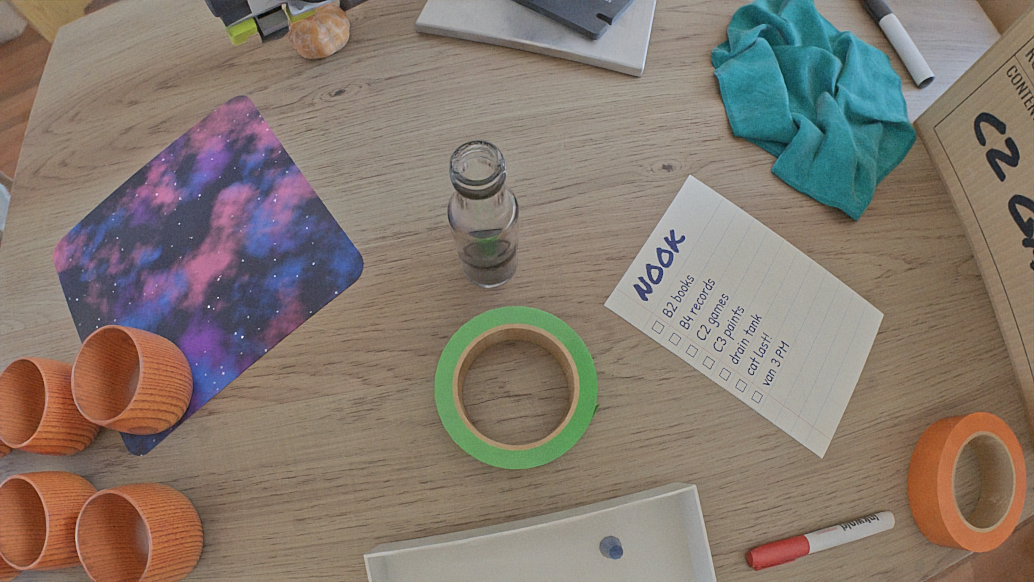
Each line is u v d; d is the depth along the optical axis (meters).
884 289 0.389
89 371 0.299
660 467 0.346
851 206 0.394
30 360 0.284
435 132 0.423
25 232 0.395
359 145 0.419
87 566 0.248
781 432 0.354
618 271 0.389
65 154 0.421
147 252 0.388
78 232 0.393
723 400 0.361
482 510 0.337
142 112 0.434
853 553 0.325
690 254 0.392
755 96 0.424
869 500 0.337
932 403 0.359
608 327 0.376
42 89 0.451
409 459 0.346
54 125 0.434
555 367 0.367
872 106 0.429
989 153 0.357
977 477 0.339
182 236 0.392
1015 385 0.363
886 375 0.366
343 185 0.408
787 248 0.396
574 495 0.341
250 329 0.370
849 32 0.445
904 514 0.333
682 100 0.439
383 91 0.437
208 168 0.412
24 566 0.244
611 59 0.434
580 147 0.421
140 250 0.388
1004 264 0.364
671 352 0.371
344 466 0.343
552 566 0.324
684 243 0.395
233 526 0.327
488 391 0.361
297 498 0.335
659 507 0.336
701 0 0.481
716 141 0.426
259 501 0.334
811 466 0.346
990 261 0.380
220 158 0.415
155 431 0.314
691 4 0.479
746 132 0.418
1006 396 0.360
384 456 0.346
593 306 0.380
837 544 0.316
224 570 0.317
